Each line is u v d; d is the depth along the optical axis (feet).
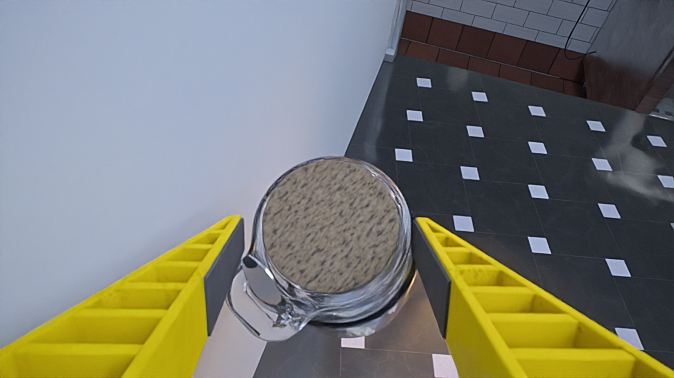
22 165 0.359
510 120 2.710
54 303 0.444
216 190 0.773
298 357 1.652
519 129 2.662
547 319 0.333
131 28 0.441
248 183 0.934
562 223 2.209
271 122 0.972
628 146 2.657
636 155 2.610
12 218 0.364
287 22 0.891
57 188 0.404
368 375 1.634
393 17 2.850
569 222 2.217
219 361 1.101
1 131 0.332
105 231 0.493
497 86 2.935
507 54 7.684
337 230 0.554
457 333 0.379
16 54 0.326
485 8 7.280
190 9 0.535
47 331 0.309
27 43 0.333
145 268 0.407
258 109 0.867
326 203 0.566
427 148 2.472
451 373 1.668
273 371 1.610
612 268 2.059
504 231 2.139
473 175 2.368
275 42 0.855
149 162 0.541
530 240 2.119
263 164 1.001
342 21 1.395
